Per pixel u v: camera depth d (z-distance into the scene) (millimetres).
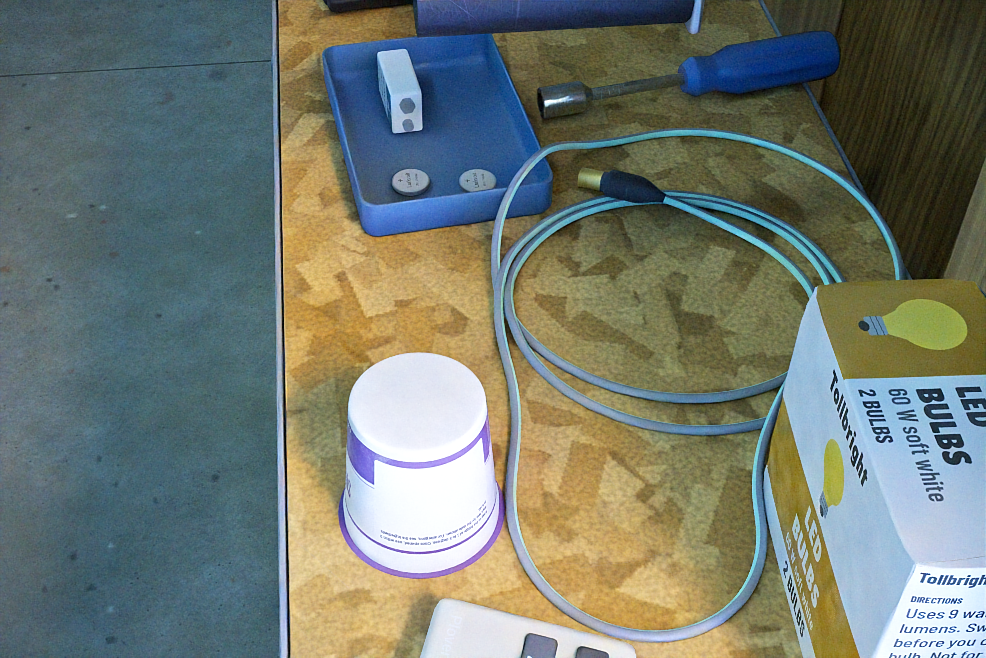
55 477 1550
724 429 556
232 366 1686
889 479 393
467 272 632
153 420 1617
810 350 458
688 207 658
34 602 1424
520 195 650
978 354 432
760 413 569
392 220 642
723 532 522
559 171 691
